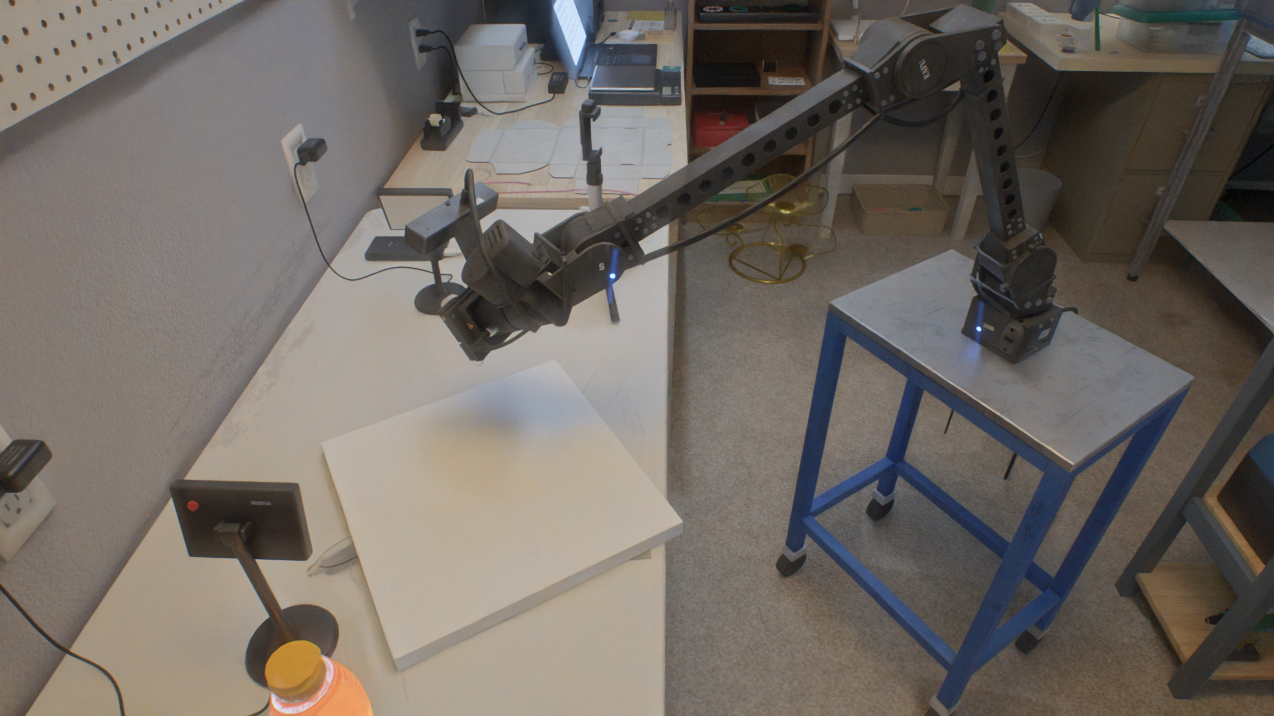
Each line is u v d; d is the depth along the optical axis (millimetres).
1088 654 1495
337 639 734
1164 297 2513
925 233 2853
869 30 804
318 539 838
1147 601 1589
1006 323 1079
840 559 1453
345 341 1131
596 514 836
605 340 1128
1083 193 2684
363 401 1023
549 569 779
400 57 1668
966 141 2995
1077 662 1482
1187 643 1414
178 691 696
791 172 3069
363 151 1474
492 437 935
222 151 1001
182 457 927
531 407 979
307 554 646
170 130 892
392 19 1613
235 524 623
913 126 833
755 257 2738
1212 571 1541
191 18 889
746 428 2028
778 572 1662
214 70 978
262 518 630
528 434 939
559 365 1047
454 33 2088
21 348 685
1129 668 1469
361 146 1464
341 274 1284
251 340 1082
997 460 1924
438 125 1697
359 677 708
